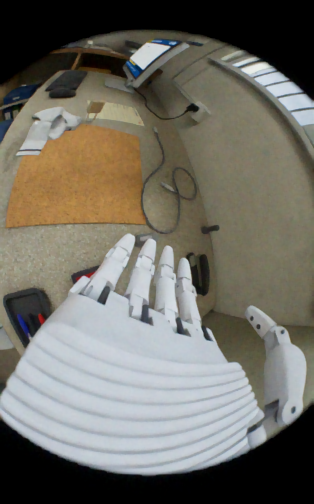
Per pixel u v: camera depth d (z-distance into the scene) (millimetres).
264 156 214
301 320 171
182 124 406
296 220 194
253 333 283
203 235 445
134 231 290
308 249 169
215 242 472
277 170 198
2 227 128
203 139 367
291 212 203
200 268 350
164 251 122
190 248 397
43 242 182
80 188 218
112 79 214
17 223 147
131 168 286
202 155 404
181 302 84
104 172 246
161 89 360
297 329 165
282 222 238
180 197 386
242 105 155
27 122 104
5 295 117
